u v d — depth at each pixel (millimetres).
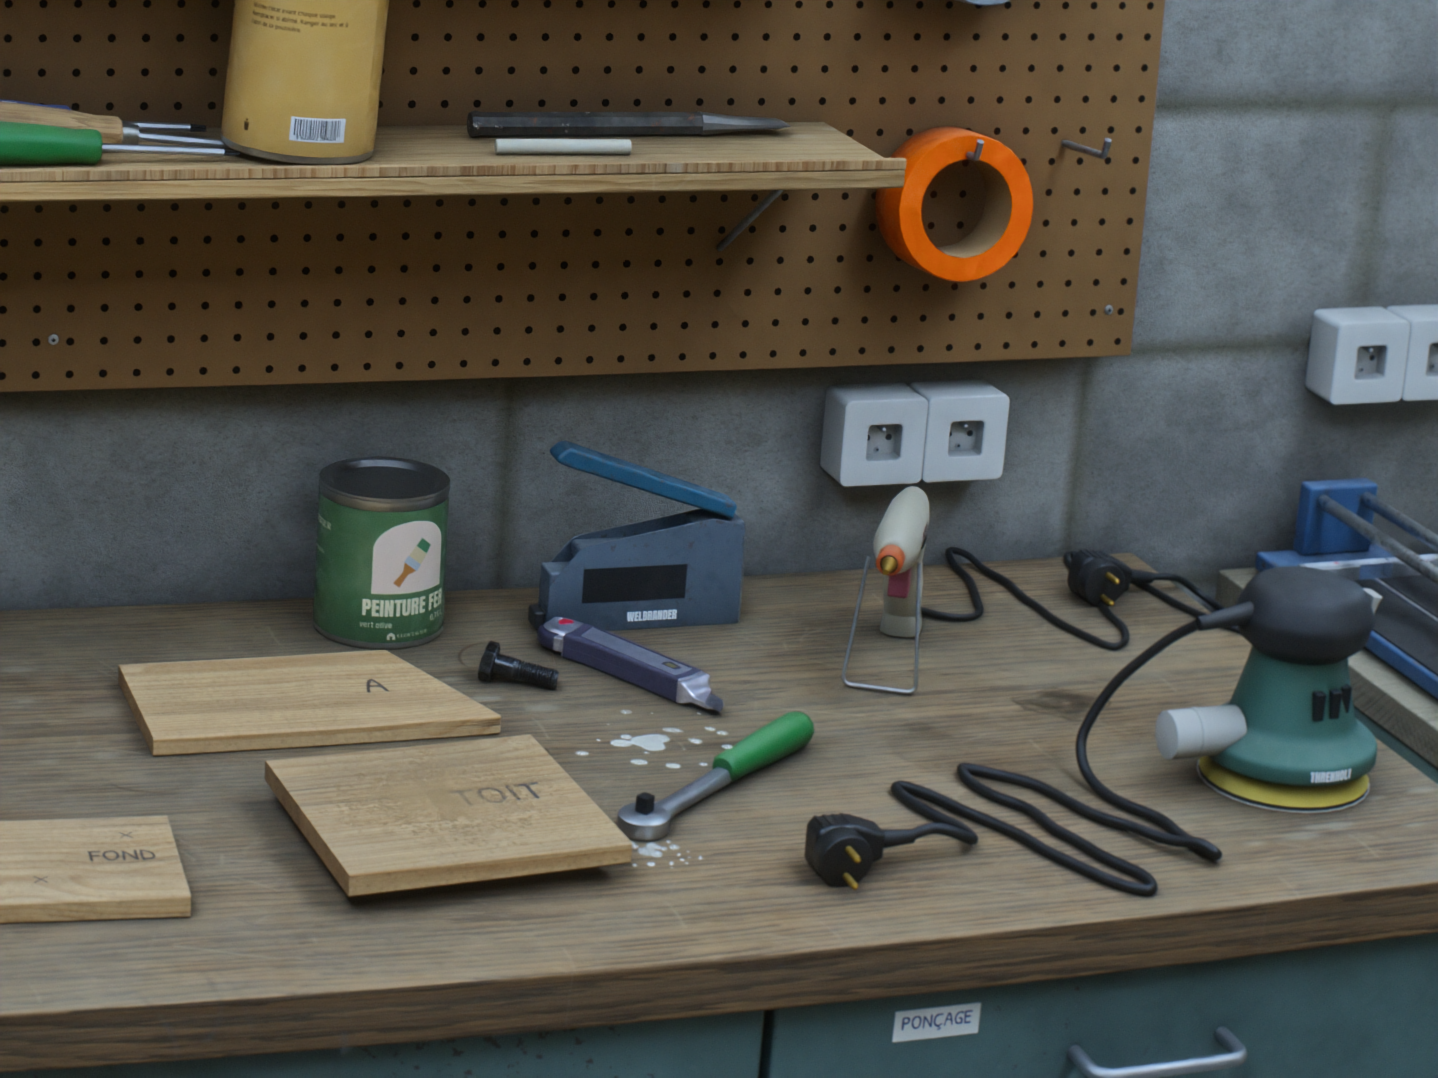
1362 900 2019
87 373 2355
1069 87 2510
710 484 2555
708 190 2272
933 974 1943
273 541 2469
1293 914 2006
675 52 2418
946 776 2184
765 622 2464
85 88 2307
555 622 2392
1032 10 2487
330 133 2219
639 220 2440
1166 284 2622
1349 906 2017
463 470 2497
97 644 2354
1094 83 2515
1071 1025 2005
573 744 2215
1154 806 2143
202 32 2320
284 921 1925
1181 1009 2026
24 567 2421
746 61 2434
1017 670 2384
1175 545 2682
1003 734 2261
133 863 1960
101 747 2169
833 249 2488
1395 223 2669
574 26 2393
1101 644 2434
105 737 2186
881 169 2303
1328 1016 2060
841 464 2531
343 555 2366
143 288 2351
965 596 2538
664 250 2451
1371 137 2647
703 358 2480
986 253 2452
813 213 2477
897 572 2302
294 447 2457
